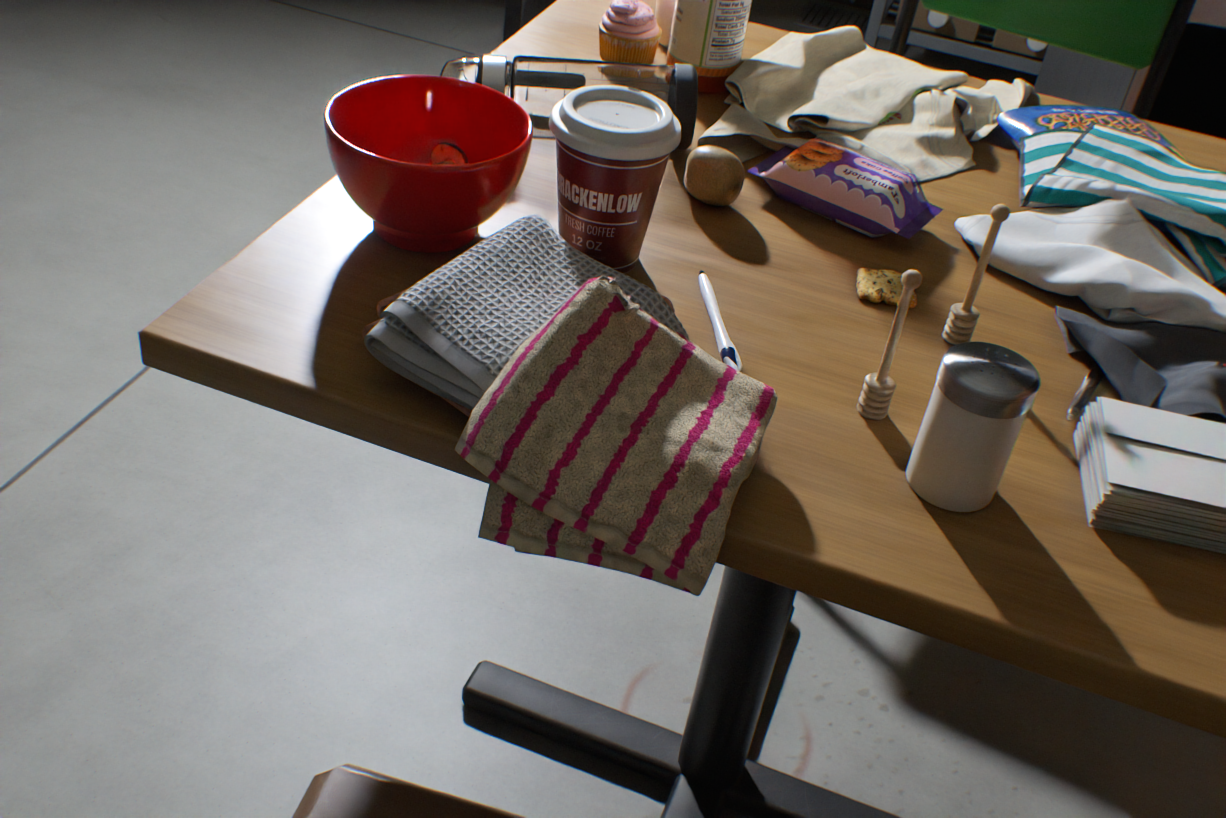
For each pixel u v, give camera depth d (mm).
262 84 2826
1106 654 707
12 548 1672
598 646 1653
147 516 1746
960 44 3141
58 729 1464
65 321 2069
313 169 2553
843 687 1646
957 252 1046
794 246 1024
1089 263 995
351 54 3004
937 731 1606
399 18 3205
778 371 885
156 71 2818
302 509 1790
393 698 1552
